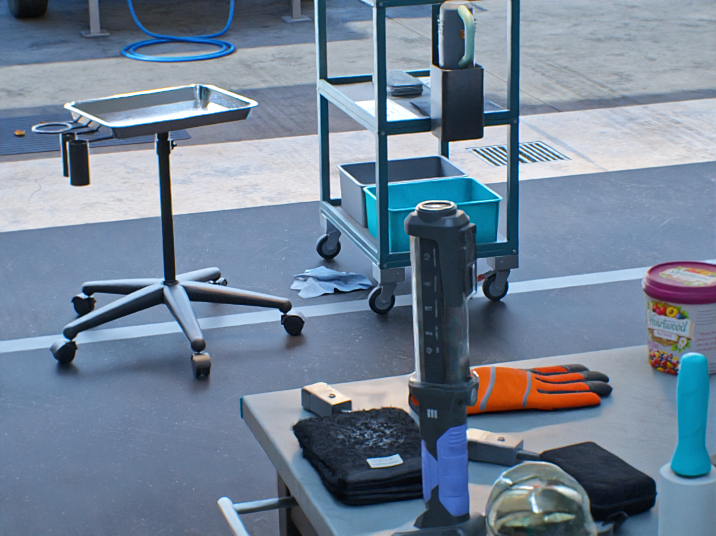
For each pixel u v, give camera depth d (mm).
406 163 5695
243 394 4676
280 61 8552
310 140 7142
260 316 5227
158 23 9504
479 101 4972
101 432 4464
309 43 8937
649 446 2103
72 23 9548
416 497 1982
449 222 1737
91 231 6042
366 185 5409
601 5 9731
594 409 2208
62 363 4909
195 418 4534
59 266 5698
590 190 6385
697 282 2286
